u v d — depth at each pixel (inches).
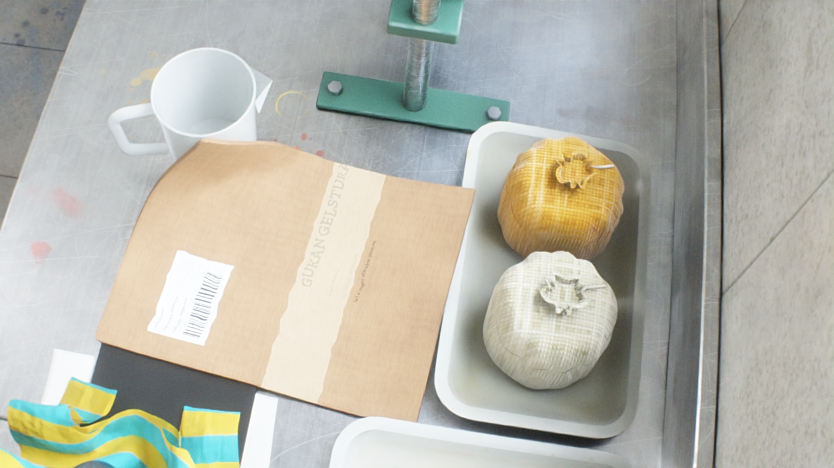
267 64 37.30
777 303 25.44
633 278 33.41
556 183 31.61
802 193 24.85
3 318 32.42
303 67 37.32
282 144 33.98
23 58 76.66
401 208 34.40
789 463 22.57
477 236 34.29
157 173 35.09
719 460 27.75
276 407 31.69
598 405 32.01
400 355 32.12
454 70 37.60
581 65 38.04
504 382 32.27
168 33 37.73
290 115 36.38
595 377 32.49
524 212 31.78
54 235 33.84
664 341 33.31
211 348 32.00
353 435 30.64
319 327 32.57
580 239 31.58
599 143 35.54
